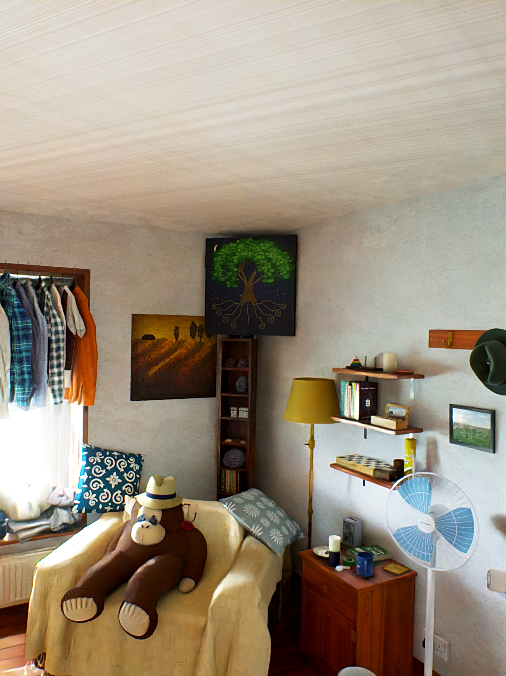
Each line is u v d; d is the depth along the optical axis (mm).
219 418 3849
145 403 3776
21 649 2999
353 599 2571
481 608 2422
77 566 2767
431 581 2366
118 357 3671
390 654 2662
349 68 1489
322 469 3446
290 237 3670
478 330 2425
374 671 2613
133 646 2588
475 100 1674
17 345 3140
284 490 3829
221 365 3838
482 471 2422
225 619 2482
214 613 2478
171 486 2990
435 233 2663
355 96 1664
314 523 3517
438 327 2643
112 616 2610
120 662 2586
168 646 2538
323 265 3451
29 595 3335
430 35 1316
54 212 3376
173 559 2772
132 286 3703
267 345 4043
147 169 2476
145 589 2514
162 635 2553
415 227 2777
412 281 2792
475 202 2463
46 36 1358
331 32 1312
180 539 2929
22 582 3315
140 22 1287
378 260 3013
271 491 3981
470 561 2474
